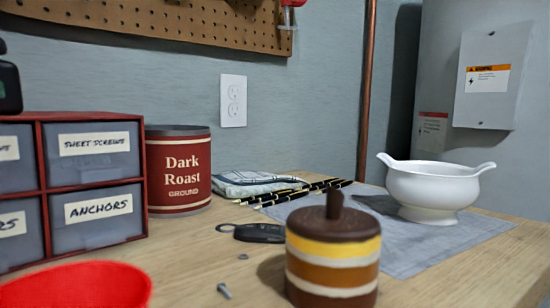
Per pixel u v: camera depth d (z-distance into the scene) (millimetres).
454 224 518
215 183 677
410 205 515
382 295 324
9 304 168
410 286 341
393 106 1217
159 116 649
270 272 363
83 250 399
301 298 295
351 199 642
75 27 539
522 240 466
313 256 283
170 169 510
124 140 413
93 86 567
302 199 635
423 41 989
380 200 639
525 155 767
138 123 430
